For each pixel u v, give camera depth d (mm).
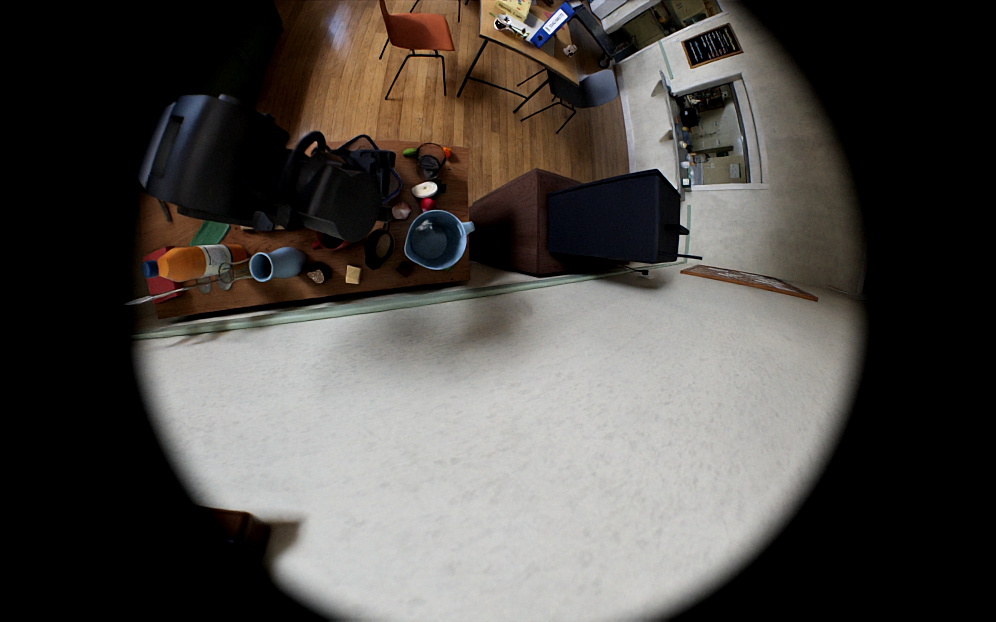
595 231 533
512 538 54
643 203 381
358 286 479
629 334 284
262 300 326
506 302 481
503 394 178
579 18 1102
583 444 114
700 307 372
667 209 387
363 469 84
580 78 1633
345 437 105
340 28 476
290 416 102
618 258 478
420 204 521
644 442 101
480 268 1115
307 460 73
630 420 126
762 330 196
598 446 109
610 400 155
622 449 101
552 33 522
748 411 80
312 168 72
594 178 2036
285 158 70
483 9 441
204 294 202
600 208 501
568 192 603
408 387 180
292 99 557
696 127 3731
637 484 71
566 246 653
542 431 131
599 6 1243
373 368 204
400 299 447
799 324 158
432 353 251
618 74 1925
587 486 80
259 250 303
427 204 489
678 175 1599
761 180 884
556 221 679
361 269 471
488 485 88
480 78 1151
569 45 667
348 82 719
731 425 79
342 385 164
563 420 141
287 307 390
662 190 353
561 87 1073
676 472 68
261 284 320
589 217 544
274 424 86
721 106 2722
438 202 545
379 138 972
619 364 210
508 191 865
